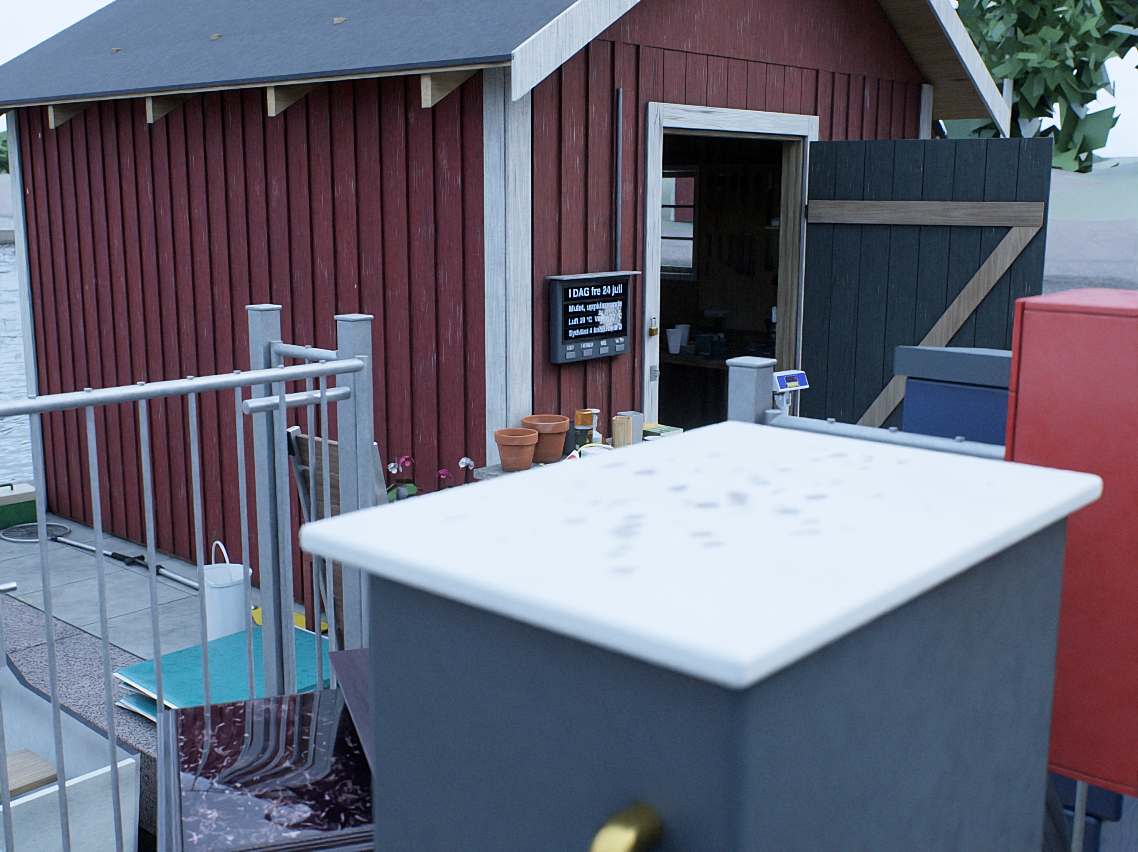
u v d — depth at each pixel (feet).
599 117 15.109
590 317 15.159
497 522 3.639
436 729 3.464
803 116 18.402
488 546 3.397
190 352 18.921
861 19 19.481
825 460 4.478
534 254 14.478
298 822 7.007
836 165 18.253
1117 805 6.607
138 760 12.700
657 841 2.954
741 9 17.027
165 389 8.457
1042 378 5.171
